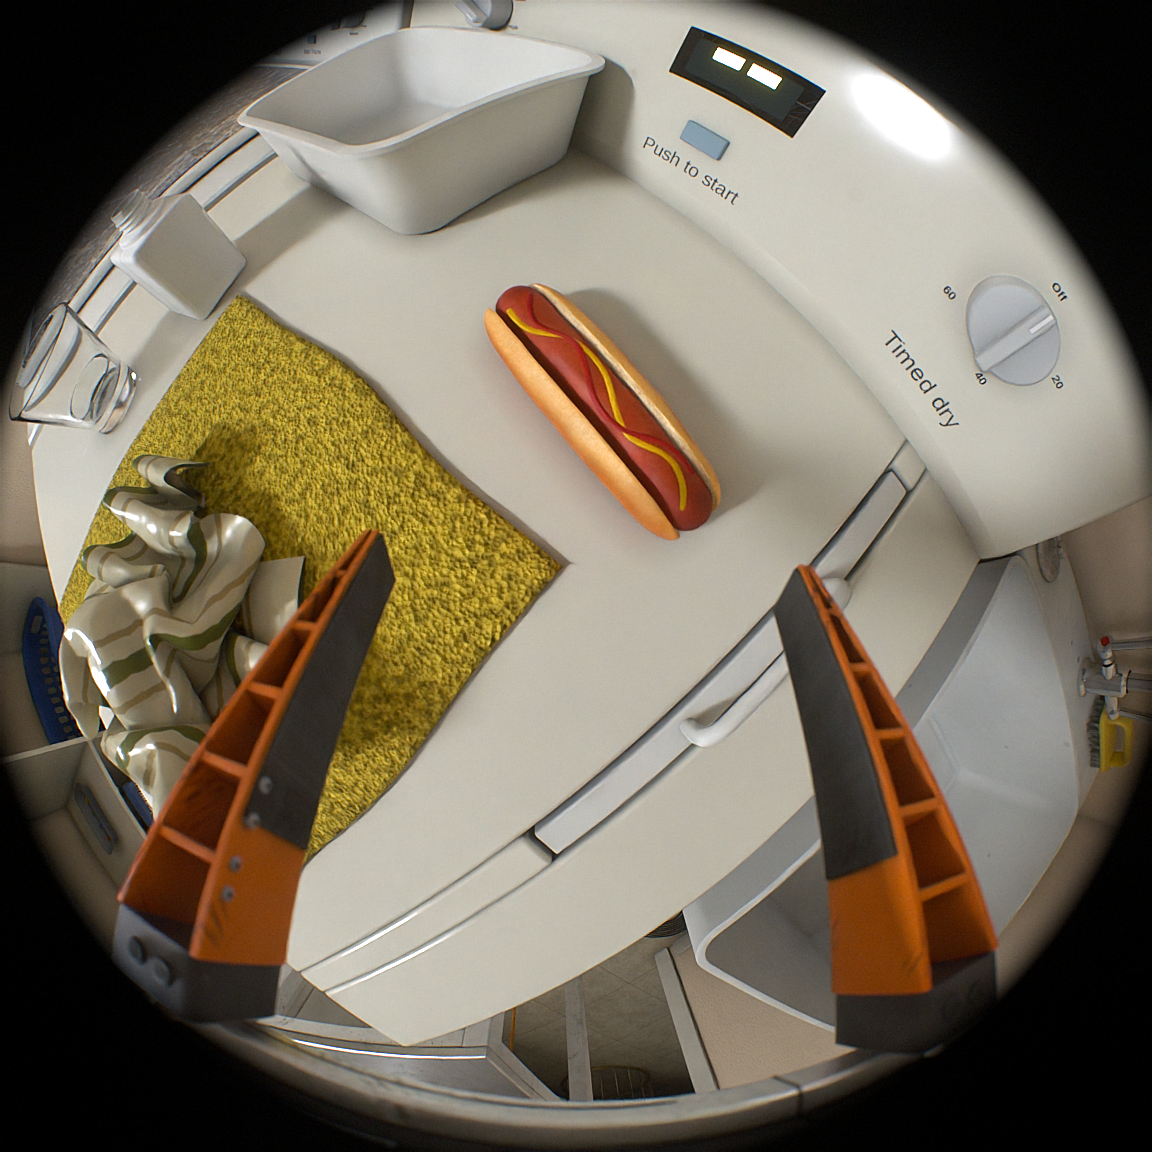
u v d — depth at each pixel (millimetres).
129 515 149
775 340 215
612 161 213
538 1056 1010
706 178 183
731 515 208
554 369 182
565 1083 963
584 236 214
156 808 103
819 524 210
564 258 213
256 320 200
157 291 156
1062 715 285
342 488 198
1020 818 379
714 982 820
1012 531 179
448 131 135
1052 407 118
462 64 167
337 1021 684
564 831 197
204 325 202
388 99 203
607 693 201
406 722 193
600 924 193
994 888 329
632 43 120
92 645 117
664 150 182
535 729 199
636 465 180
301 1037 230
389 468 199
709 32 93
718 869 198
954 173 82
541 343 179
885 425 216
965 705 477
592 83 160
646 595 204
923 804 51
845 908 53
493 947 190
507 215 214
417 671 194
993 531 191
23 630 691
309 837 62
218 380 198
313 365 200
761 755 202
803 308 213
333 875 188
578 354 177
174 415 195
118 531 189
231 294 204
